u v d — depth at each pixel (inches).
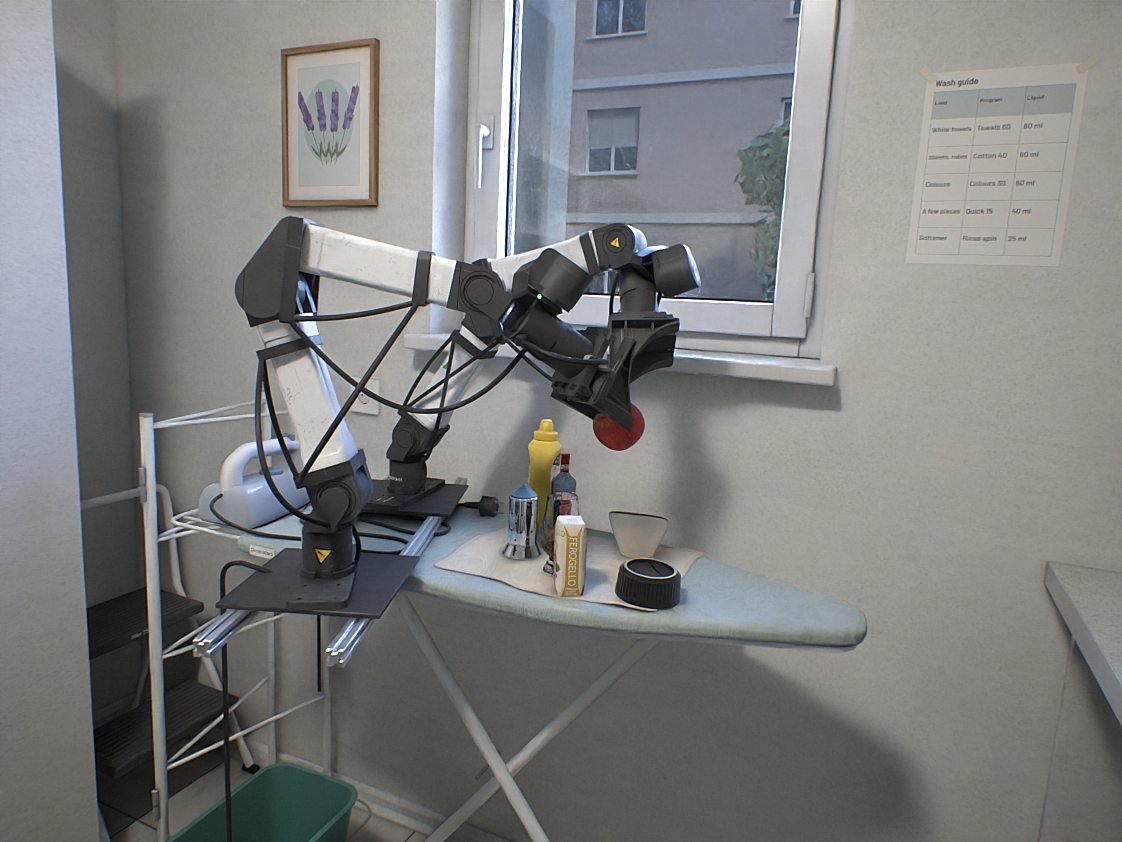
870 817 52.36
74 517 55.67
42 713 55.06
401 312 63.75
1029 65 43.13
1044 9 42.51
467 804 50.75
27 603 53.22
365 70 61.72
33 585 53.46
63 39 69.90
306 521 35.60
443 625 66.04
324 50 62.98
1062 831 46.64
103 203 75.05
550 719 62.55
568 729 61.93
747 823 56.29
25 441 51.90
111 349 77.47
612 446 39.06
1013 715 47.73
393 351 64.61
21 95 49.32
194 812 70.30
